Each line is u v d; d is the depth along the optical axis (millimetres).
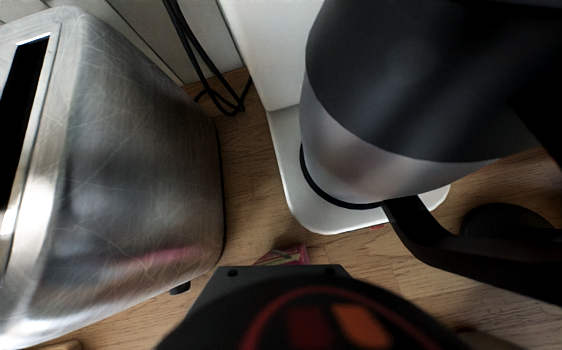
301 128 133
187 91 350
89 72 125
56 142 106
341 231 209
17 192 99
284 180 235
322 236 247
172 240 161
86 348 258
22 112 133
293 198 226
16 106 131
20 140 129
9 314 83
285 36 156
